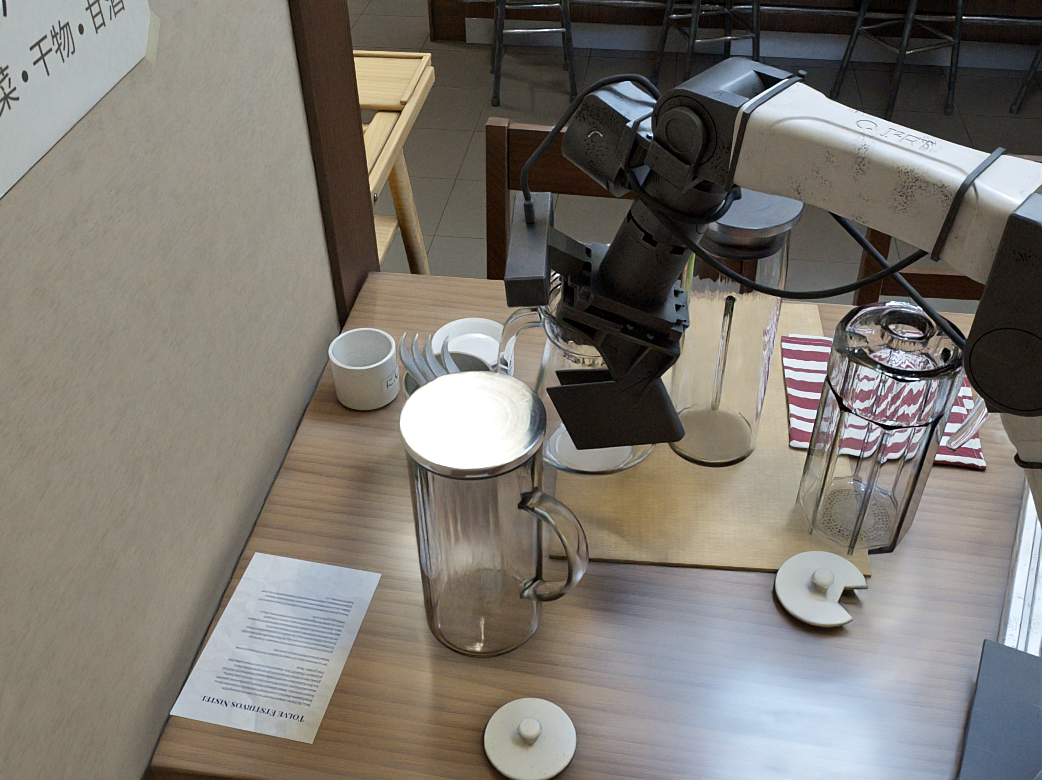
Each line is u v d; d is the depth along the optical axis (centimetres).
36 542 66.6
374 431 110.7
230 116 91.2
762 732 83.1
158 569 84.4
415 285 131.0
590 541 98.1
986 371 59.8
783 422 110.3
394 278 132.2
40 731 68.7
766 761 81.2
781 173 64.9
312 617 92.3
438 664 88.5
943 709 84.4
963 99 331.1
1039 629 86.5
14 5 59.4
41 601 67.7
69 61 65.5
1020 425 61.4
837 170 62.4
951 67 313.5
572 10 357.1
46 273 65.3
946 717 83.8
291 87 105.4
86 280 70.1
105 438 74.3
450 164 302.1
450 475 73.4
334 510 102.1
